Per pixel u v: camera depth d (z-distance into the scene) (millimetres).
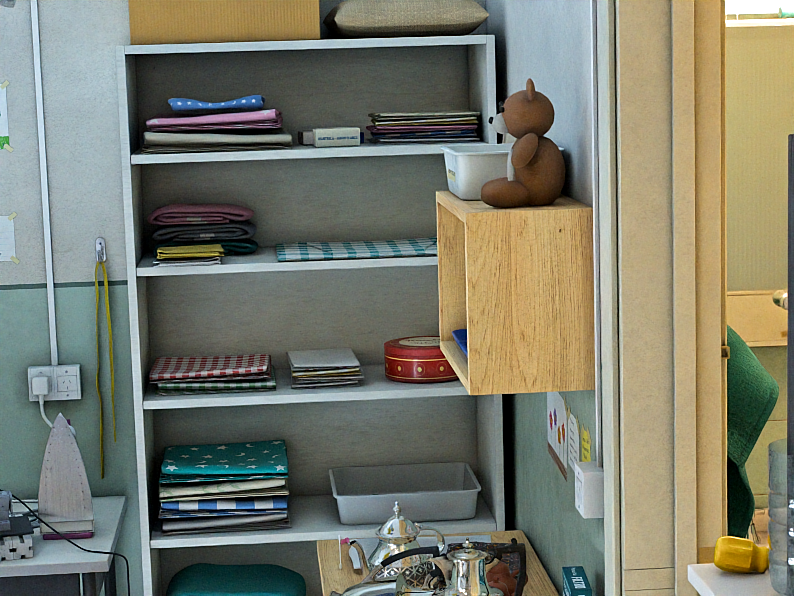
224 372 3811
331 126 4025
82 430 4097
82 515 3741
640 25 2574
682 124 2587
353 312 4090
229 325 4071
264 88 4001
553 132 3181
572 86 2973
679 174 2597
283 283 4067
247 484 3827
